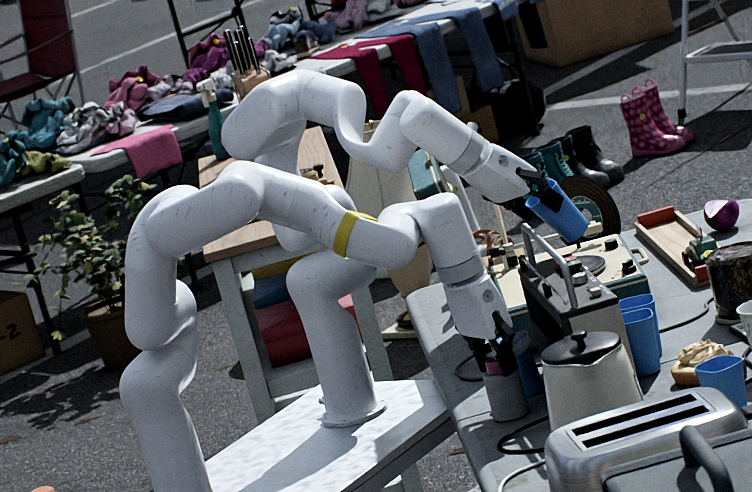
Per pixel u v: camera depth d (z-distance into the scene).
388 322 7.253
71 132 8.280
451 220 3.560
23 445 6.979
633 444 2.866
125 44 16.231
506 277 4.174
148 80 8.901
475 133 3.745
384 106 8.804
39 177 7.918
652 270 4.311
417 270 6.978
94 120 8.314
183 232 3.539
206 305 8.101
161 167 8.153
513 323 3.972
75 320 8.402
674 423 2.895
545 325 3.697
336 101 3.851
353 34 9.341
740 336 3.775
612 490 2.624
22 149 7.983
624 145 8.846
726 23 9.244
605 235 4.465
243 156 3.991
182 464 3.730
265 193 3.573
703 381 3.362
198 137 11.595
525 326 3.974
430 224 3.562
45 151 8.369
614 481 2.645
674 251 4.369
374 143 3.759
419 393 4.205
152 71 14.471
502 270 4.230
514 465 3.468
